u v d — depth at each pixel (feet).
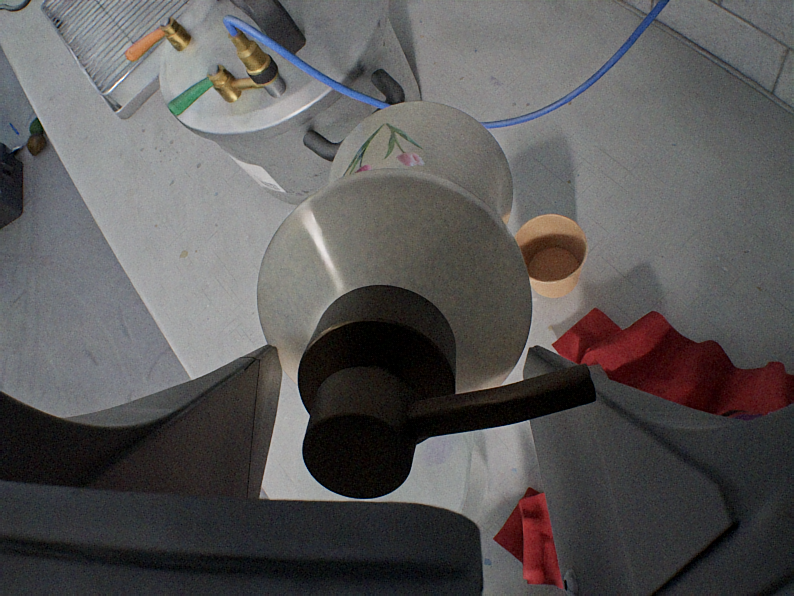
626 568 0.285
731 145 1.740
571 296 1.757
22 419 0.171
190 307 2.167
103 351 6.114
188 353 2.108
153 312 2.216
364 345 0.373
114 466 0.224
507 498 1.639
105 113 2.676
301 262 0.445
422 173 0.451
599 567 0.323
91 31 2.926
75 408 6.010
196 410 0.312
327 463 0.329
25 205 7.291
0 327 6.761
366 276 0.419
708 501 0.208
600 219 1.800
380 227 0.426
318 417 0.322
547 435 0.430
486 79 2.080
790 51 1.546
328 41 1.579
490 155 0.701
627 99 1.893
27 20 3.241
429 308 0.403
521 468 1.653
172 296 2.208
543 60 2.034
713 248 1.668
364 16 1.588
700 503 0.214
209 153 2.374
